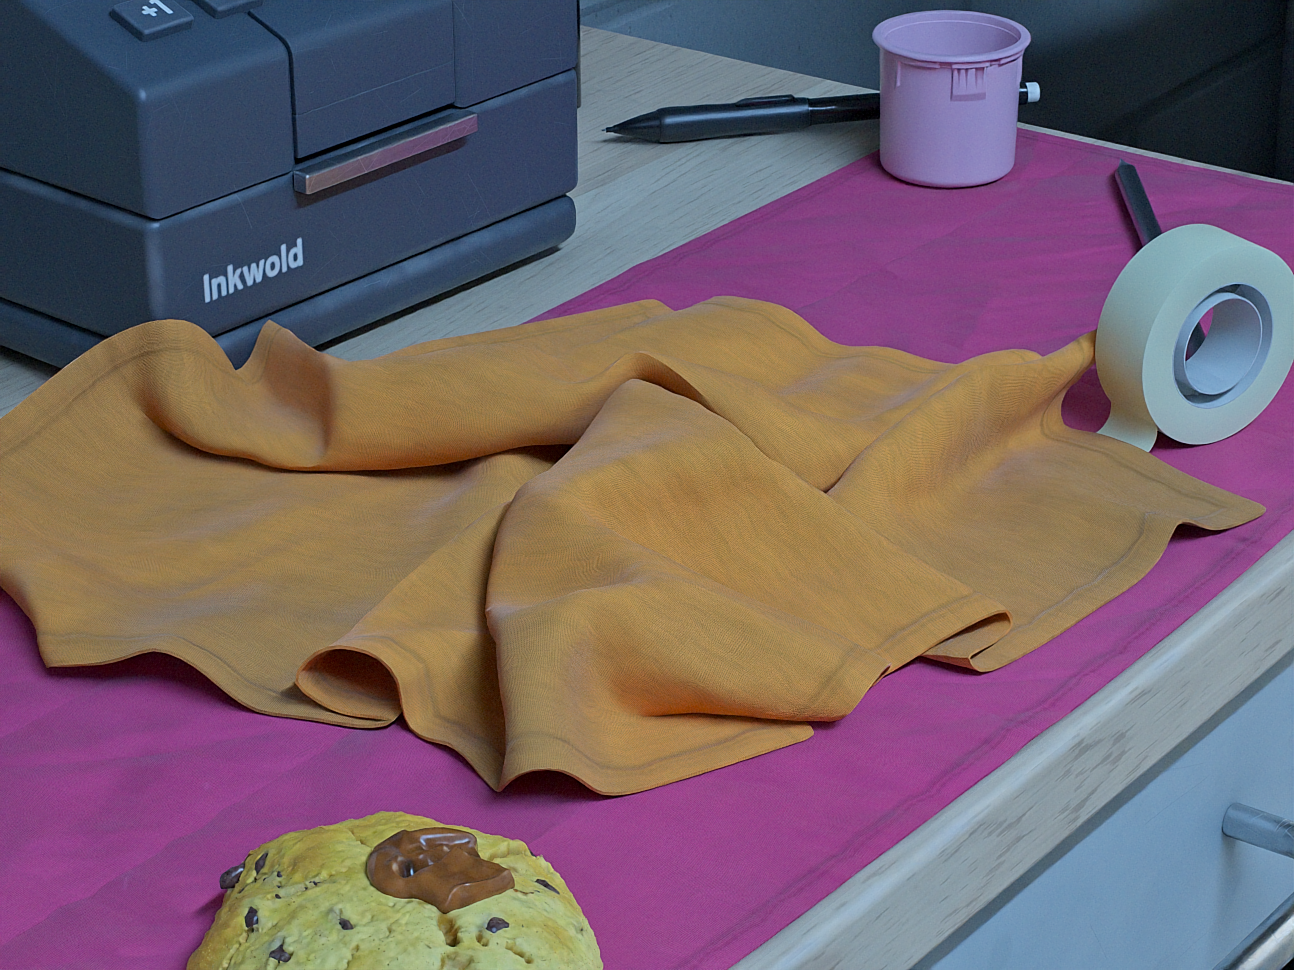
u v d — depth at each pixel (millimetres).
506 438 853
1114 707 767
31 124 900
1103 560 824
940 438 850
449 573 803
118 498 861
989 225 1037
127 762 742
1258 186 1067
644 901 689
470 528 814
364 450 860
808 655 748
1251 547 835
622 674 744
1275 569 827
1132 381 871
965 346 950
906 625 782
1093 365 938
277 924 645
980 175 1064
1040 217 1043
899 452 841
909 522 835
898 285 993
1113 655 784
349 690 765
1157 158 1091
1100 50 1978
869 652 759
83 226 899
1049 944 838
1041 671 777
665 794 728
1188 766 881
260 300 919
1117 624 798
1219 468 877
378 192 944
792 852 706
